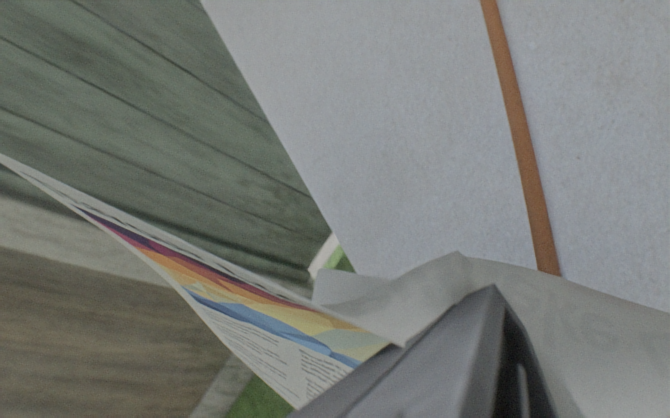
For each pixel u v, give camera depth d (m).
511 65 0.208
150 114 0.792
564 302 0.069
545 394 0.052
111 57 0.691
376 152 0.266
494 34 0.216
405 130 0.254
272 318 0.141
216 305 0.158
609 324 0.067
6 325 0.835
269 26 0.392
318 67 0.326
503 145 0.210
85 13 0.631
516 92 0.202
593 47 0.188
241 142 0.935
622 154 0.170
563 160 0.188
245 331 0.170
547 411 0.051
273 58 0.373
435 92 0.246
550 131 0.195
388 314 0.059
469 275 0.067
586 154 0.181
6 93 0.623
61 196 0.093
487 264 0.071
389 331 0.055
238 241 1.097
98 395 1.110
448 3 0.254
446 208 0.224
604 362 0.061
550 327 0.065
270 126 0.953
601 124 0.179
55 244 0.769
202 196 0.959
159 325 1.091
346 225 0.269
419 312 0.057
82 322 0.946
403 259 0.235
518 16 0.219
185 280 0.143
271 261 1.176
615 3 0.184
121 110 0.752
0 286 0.781
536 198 0.184
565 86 0.194
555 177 0.189
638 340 0.064
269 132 0.961
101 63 0.687
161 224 0.920
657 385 0.056
